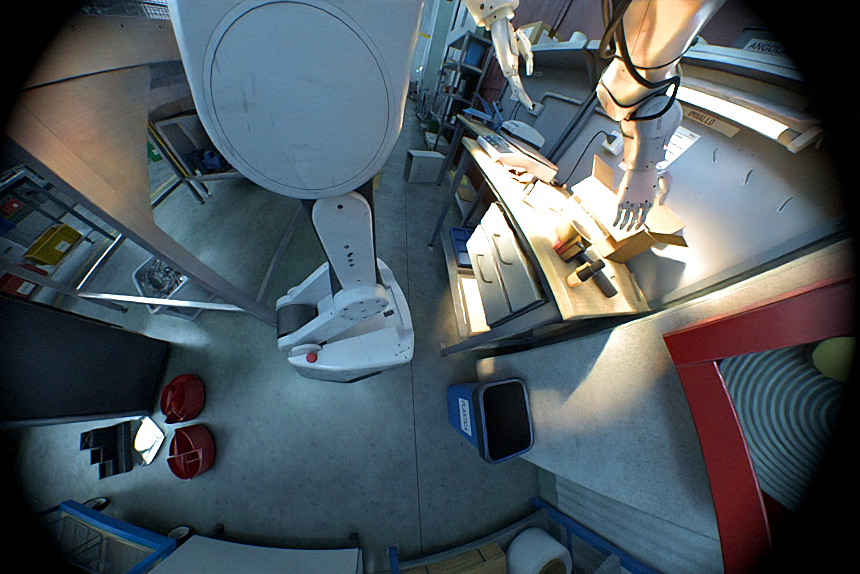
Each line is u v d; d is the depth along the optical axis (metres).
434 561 0.385
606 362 0.341
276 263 0.752
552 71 0.605
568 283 0.293
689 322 0.172
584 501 0.433
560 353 0.497
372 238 0.272
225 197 1.284
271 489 0.492
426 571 0.345
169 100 0.164
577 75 0.484
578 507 0.446
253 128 0.073
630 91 0.102
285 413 0.695
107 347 0.288
